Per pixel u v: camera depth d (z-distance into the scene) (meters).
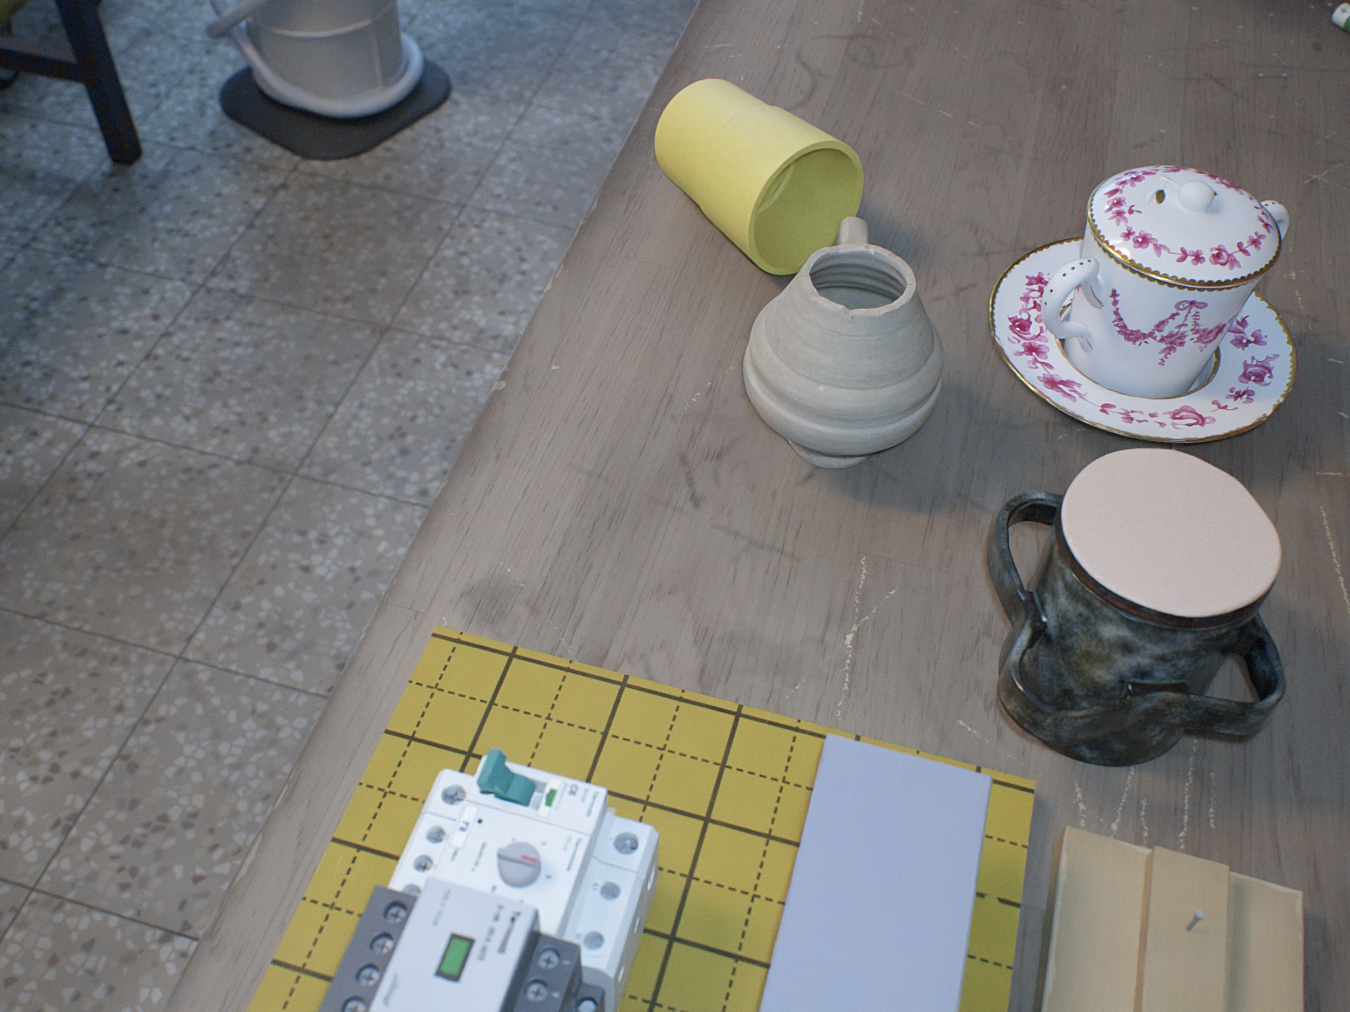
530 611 0.603
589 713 0.556
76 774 1.472
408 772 0.536
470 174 2.190
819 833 0.458
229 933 0.504
